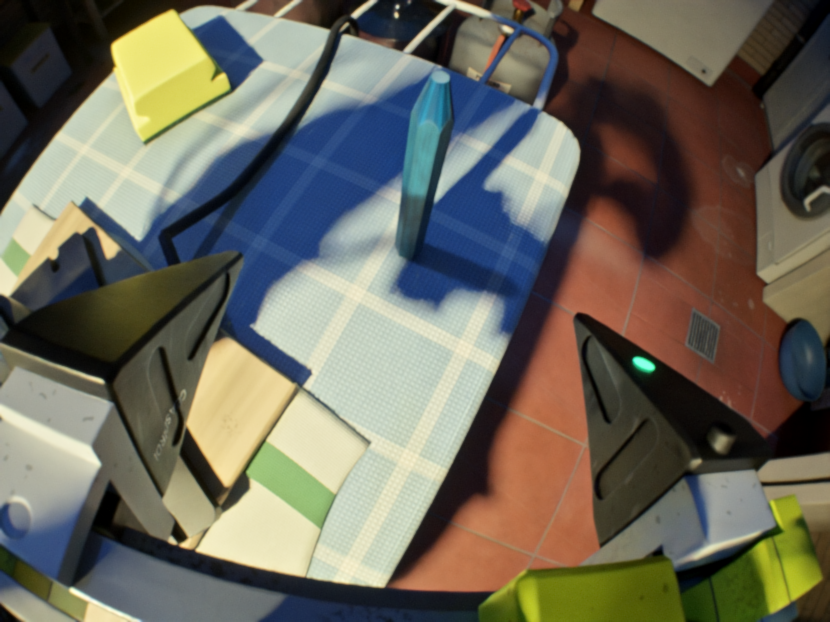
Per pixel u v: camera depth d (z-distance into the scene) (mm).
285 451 187
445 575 931
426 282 220
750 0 1027
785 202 1138
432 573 931
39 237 207
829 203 863
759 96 1745
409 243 206
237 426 179
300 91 255
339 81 260
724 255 1311
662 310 1209
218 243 217
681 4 1316
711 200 1390
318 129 246
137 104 203
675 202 1357
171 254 185
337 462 187
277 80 258
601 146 1397
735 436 55
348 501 183
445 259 224
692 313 1217
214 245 217
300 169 235
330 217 227
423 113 123
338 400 198
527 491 1014
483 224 233
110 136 237
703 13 1278
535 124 262
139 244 213
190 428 176
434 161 143
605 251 1253
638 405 75
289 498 180
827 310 1035
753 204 1428
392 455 192
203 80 225
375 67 267
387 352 207
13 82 1131
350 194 232
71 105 1311
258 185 230
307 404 195
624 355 88
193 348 79
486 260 226
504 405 1083
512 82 999
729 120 1605
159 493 64
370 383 202
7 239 206
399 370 205
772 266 1199
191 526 154
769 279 1259
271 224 223
